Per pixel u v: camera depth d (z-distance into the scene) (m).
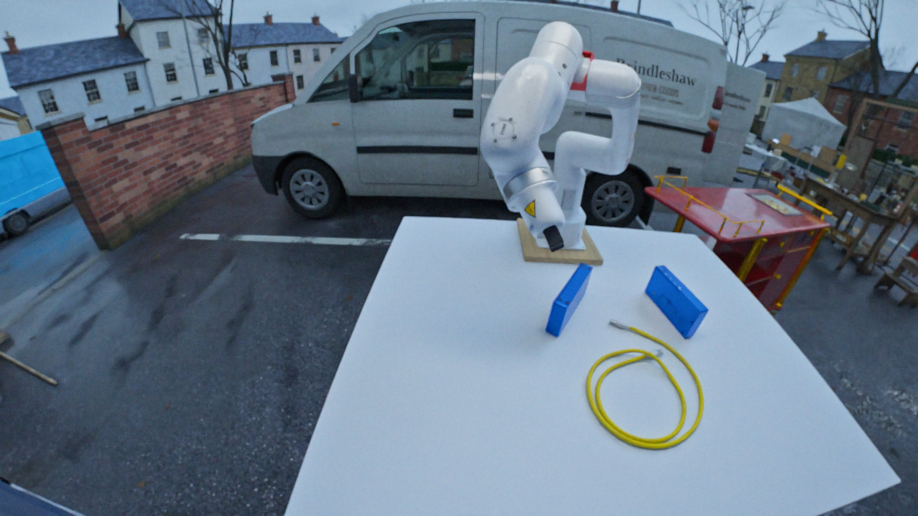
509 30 1.918
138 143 2.566
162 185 3.010
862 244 2.622
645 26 1.820
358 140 2.371
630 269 0.736
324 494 0.317
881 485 0.234
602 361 0.504
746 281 1.311
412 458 0.368
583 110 2.130
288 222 2.817
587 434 0.394
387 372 0.484
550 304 0.628
